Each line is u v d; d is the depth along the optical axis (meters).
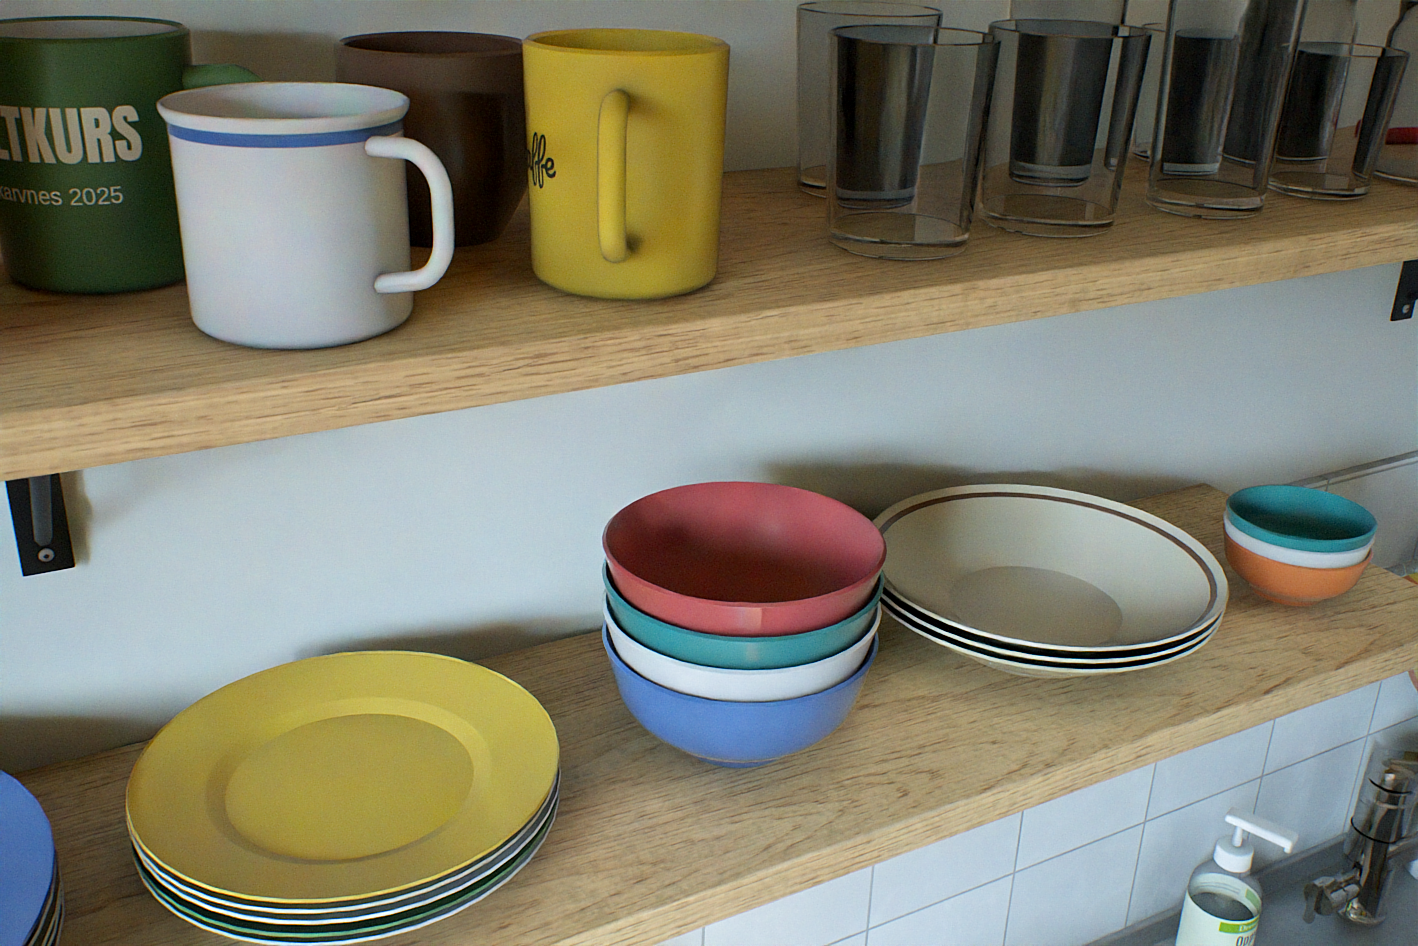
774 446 0.895
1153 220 0.713
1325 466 1.197
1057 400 1.007
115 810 0.693
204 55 0.647
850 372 0.904
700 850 0.678
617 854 0.674
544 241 0.556
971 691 0.817
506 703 0.721
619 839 0.684
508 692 0.728
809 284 0.585
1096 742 0.773
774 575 0.785
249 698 0.719
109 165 0.520
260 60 0.660
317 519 0.759
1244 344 1.086
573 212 0.540
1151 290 0.651
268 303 0.477
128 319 0.515
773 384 0.877
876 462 0.943
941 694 0.813
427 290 0.560
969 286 0.595
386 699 0.731
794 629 0.671
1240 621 0.904
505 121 0.599
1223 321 1.064
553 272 0.557
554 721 0.776
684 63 0.519
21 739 0.723
